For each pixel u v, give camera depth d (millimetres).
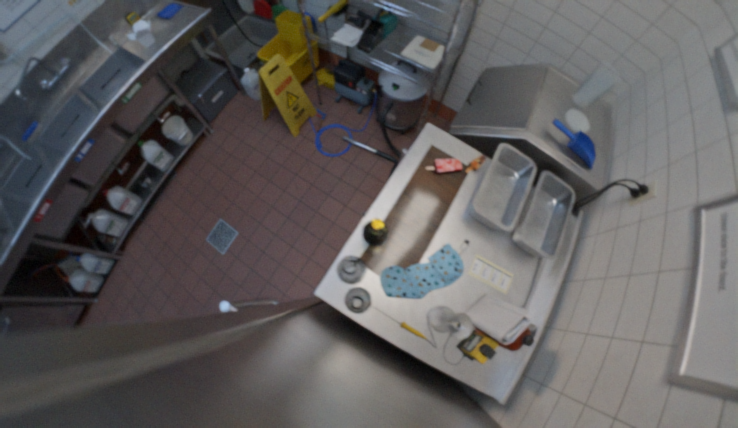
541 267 867
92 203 1756
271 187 1922
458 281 871
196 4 1688
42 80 971
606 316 590
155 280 1690
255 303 652
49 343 107
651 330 426
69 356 113
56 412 79
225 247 1781
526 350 751
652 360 384
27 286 1139
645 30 723
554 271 863
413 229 922
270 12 1975
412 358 1126
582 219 965
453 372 779
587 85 1127
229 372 243
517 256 897
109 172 1539
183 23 1311
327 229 1836
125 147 1587
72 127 1243
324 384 366
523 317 632
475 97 1176
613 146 941
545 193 970
